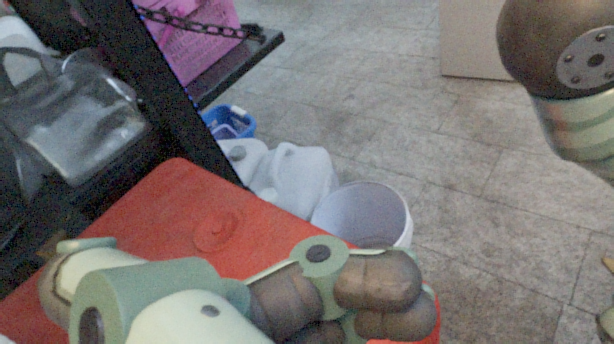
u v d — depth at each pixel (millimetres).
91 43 853
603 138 202
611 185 245
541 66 179
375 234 1404
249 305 65
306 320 70
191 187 545
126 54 585
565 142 218
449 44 1911
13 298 491
